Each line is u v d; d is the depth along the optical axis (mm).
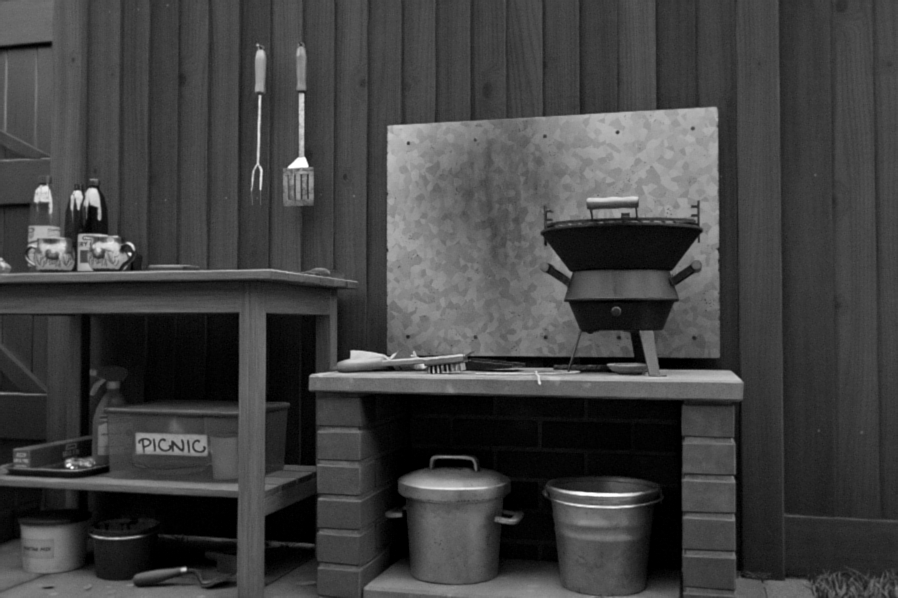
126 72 2766
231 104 2666
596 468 2245
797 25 2292
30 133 2905
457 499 2020
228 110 2670
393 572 2153
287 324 2602
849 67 2256
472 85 2498
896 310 2211
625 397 1889
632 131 2353
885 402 2214
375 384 2021
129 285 2128
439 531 2044
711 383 1844
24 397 2852
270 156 2639
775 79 2274
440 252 2470
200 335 2665
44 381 2862
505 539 2301
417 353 2476
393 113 2541
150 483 2177
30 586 2174
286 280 2074
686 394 1857
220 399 2648
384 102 2553
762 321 2262
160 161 2724
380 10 2567
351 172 2570
